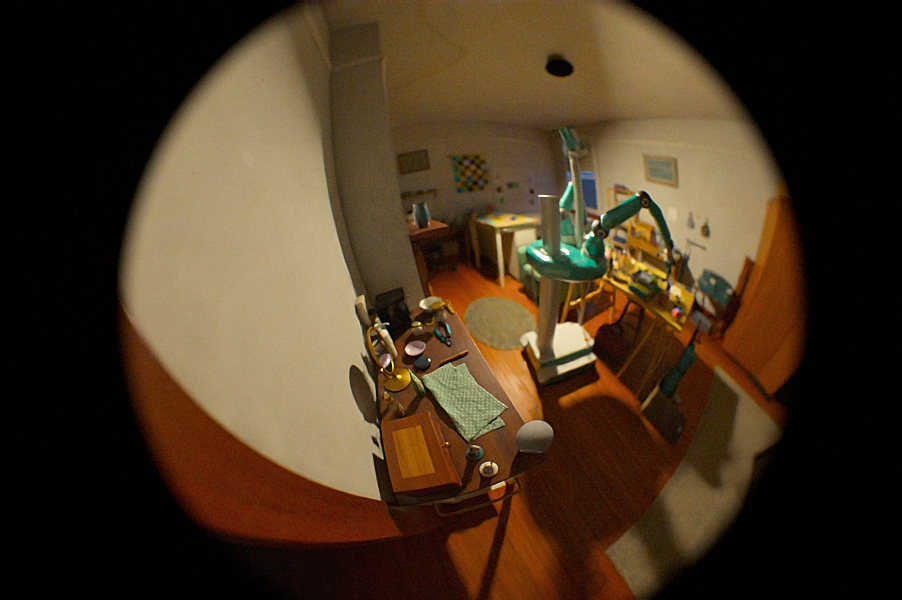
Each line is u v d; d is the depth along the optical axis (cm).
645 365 115.8
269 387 16.3
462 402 59.1
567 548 27.9
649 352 124.5
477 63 72.0
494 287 277.7
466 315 232.1
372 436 46.0
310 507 8.7
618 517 30.6
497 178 323.5
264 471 6.5
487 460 41.1
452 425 52.5
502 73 88.6
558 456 86.5
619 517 30.3
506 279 292.6
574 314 200.6
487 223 241.4
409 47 39.7
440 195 314.9
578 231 98.7
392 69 63.8
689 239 117.3
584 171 273.9
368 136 64.2
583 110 140.2
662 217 46.8
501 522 56.0
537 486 72.7
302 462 14.8
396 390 65.4
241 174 9.8
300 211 36.0
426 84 105.1
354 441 34.8
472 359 74.7
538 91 119.0
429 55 54.6
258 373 14.9
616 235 261.9
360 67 31.6
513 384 145.6
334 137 56.2
